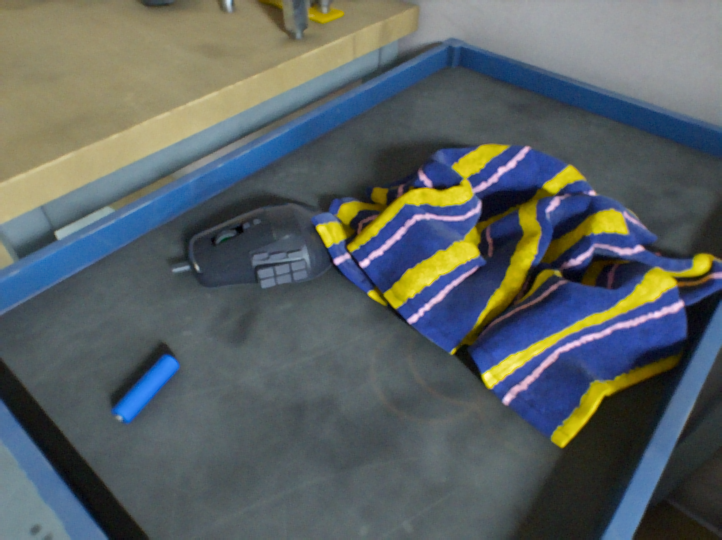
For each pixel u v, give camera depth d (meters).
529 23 0.669
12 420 0.311
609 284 0.398
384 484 0.315
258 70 0.597
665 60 0.592
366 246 0.423
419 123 0.617
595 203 0.398
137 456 0.324
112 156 0.502
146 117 0.518
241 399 0.354
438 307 0.389
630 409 0.355
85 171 0.489
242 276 0.413
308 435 0.336
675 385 0.349
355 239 0.430
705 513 0.923
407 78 0.674
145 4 0.738
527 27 0.674
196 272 0.411
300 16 0.637
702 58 0.568
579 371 0.358
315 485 0.314
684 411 0.324
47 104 0.532
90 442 0.330
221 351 0.381
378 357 0.380
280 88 0.627
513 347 0.351
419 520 0.301
